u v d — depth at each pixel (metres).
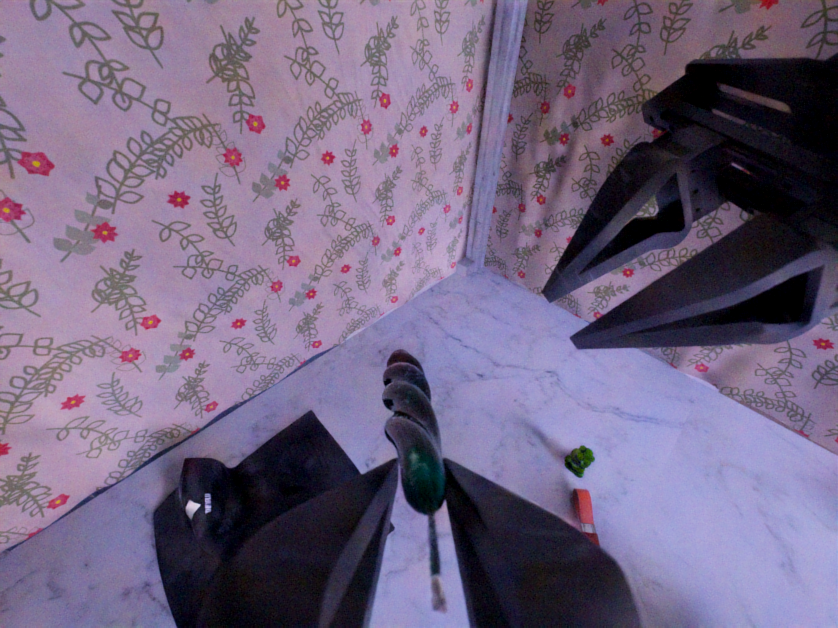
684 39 0.500
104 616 0.425
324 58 0.461
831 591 0.457
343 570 0.066
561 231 0.779
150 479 0.549
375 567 0.095
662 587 0.457
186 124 0.391
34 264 0.358
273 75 0.427
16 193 0.327
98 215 0.379
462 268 0.954
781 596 0.452
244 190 0.474
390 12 0.493
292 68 0.439
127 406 0.503
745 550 0.490
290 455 0.567
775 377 0.617
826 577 0.468
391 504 0.117
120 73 0.335
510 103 0.722
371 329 0.806
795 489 0.553
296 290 0.624
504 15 0.625
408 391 0.168
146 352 0.484
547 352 0.758
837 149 0.120
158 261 0.440
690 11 0.484
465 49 0.622
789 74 0.120
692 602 0.446
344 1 0.445
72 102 0.323
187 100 0.383
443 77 0.624
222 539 0.427
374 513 0.091
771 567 0.475
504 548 0.065
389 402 0.184
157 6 0.333
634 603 0.055
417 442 0.114
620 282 0.737
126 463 0.543
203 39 0.369
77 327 0.411
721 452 0.597
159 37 0.343
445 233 0.861
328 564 0.060
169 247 0.438
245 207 0.485
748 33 0.456
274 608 0.055
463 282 0.947
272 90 0.434
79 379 0.443
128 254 0.416
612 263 0.169
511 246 0.905
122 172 0.372
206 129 0.409
